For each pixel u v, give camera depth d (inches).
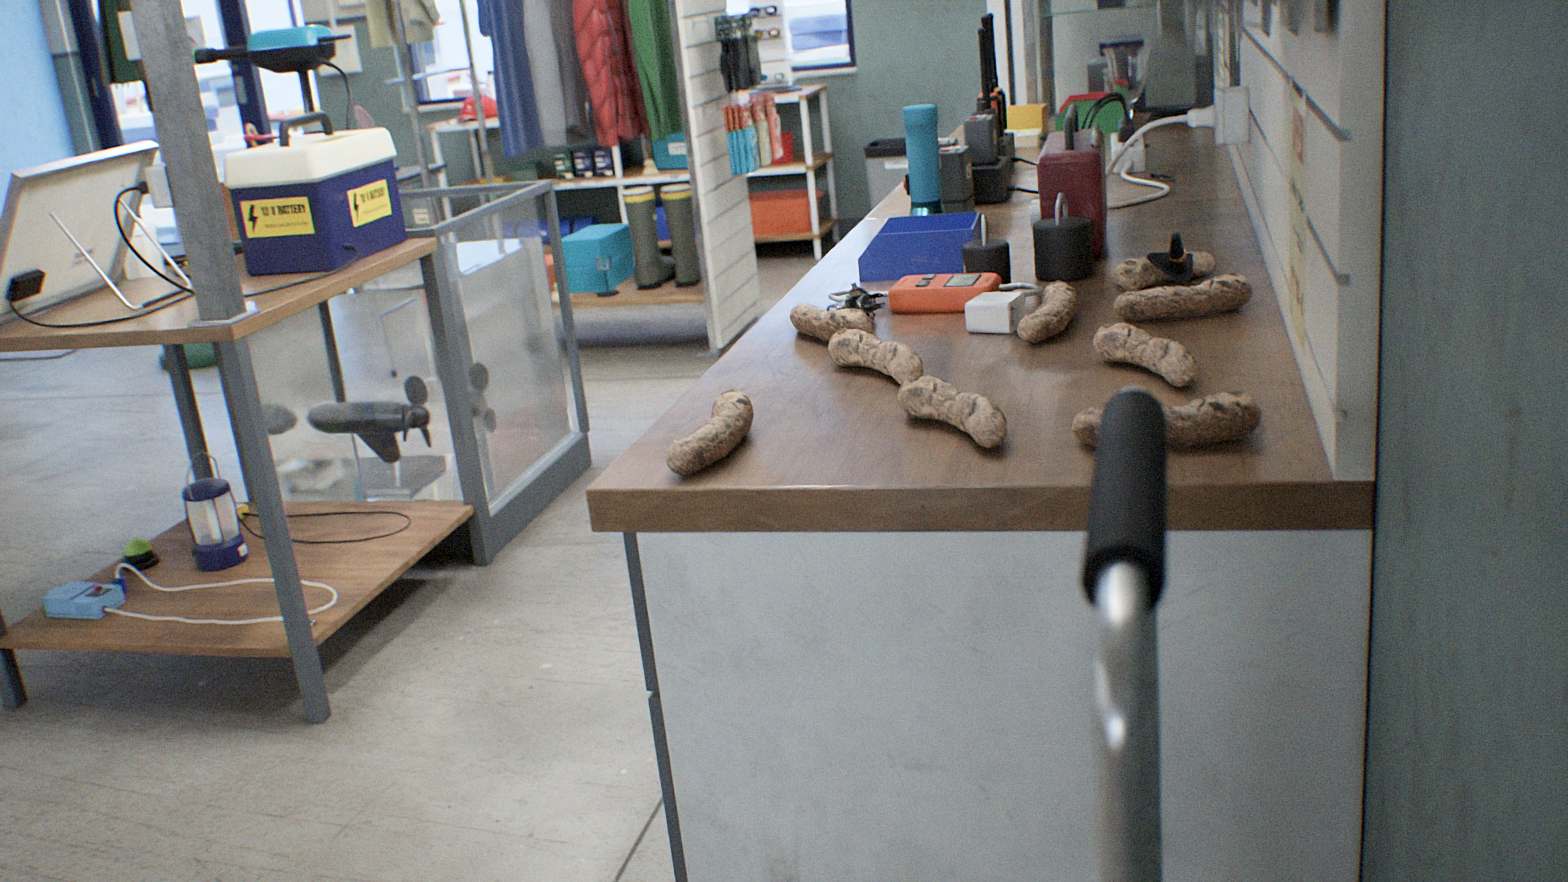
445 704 109.86
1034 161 107.12
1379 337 39.56
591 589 128.28
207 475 140.88
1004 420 46.29
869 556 45.22
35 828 97.80
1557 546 21.49
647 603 47.72
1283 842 45.08
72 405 214.55
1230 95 76.74
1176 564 42.89
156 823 97.04
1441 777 31.21
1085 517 43.01
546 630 120.93
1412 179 33.60
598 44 193.53
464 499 134.19
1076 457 44.90
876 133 269.27
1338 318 39.36
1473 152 26.81
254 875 89.94
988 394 52.18
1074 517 43.09
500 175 280.01
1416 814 34.51
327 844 92.62
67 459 186.32
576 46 207.26
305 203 114.42
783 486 45.13
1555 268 21.29
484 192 153.69
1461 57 27.61
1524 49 22.72
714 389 56.49
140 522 158.69
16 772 105.80
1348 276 39.16
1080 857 47.01
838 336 57.08
